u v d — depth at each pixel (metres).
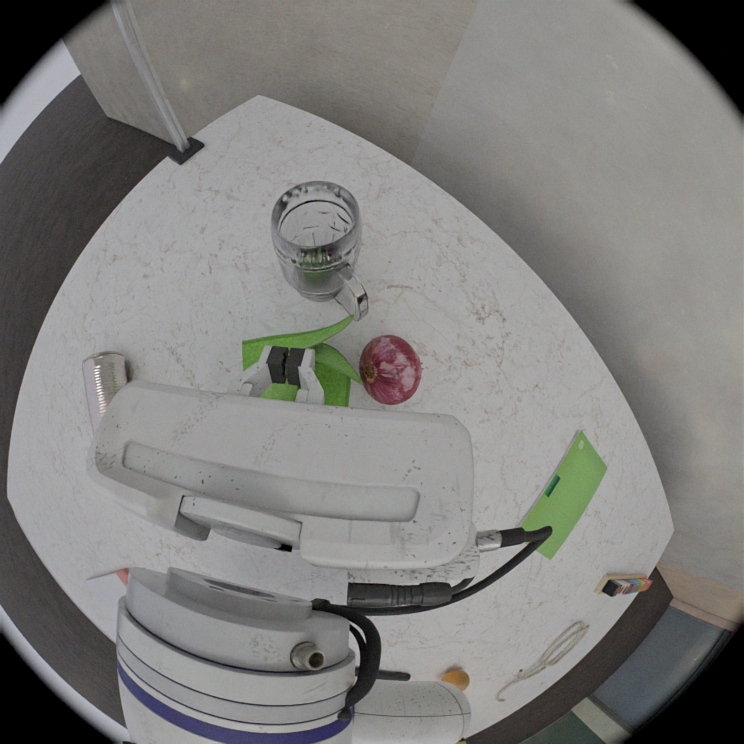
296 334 0.340
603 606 0.384
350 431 0.124
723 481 0.271
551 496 0.367
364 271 0.361
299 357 0.164
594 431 0.394
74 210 0.934
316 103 0.456
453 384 0.364
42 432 0.261
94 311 0.303
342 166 0.372
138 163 1.027
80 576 0.234
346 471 0.111
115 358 0.267
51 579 0.611
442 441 0.125
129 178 1.015
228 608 0.058
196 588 0.059
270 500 0.101
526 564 0.360
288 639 0.051
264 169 0.356
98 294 0.305
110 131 0.986
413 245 0.373
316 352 0.243
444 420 0.133
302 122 0.372
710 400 0.279
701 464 0.372
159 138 1.054
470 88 0.262
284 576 0.315
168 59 0.322
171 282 0.327
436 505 0.104
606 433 0.399
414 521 0.099
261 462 0.109
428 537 0.094
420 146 0.450
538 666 0.326
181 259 0.331
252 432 0.118
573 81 0.140
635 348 0.444
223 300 0.335
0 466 0.622
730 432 0.225
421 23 0.168
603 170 0.234
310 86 0.405
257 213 0.349
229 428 0.118
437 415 0.135
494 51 0.169
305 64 0.337
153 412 0.116
